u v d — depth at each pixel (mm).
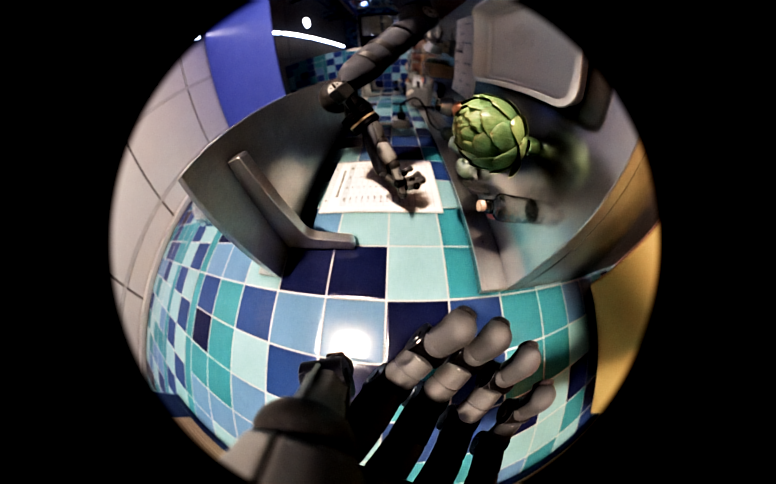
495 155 150
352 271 311
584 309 201
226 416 102
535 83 94
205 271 312
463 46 197
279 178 284
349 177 458
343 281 301
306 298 283
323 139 466
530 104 130
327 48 1851
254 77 526
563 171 116
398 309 270
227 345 214
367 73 195
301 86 1456
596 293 157
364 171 470
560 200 131
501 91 184
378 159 276
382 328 254
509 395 157
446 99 442
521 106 153
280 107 228
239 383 171
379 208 385
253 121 174
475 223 335
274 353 223
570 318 204
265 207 229
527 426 94
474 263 294
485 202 195
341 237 311
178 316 217
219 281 297
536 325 221
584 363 119
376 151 269
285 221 260
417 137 610
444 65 387
